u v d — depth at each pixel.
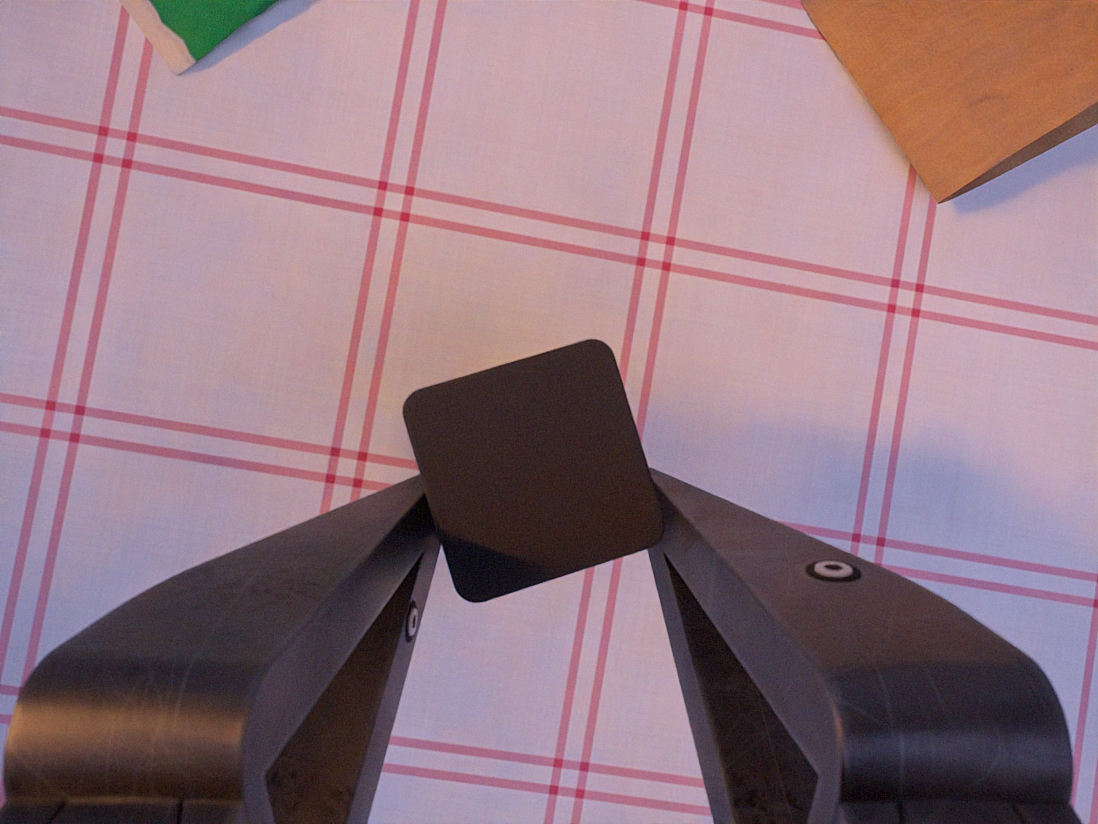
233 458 0.222
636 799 0.229
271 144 0.225
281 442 0.224
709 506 0.120
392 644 0.117
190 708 0.069
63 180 0.220
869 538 0.237
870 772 0.069
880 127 0.240
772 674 0.084
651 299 0.233
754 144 0.237
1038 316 0.243
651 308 0.233
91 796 0.069
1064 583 0.242
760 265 0.236
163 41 0.221
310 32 0.227
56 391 0.219
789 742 0.107
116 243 0.221
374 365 0.226
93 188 0.221
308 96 0.227
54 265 0.220
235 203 0.224
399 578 0.115
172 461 0.221
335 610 0.089
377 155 0.228
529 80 0.232
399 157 0.228
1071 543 0.242
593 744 0.229
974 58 0.224
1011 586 0.240
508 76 0.231
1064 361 0.243
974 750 0.069
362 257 0.227
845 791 0.069
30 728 0.069
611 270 0.233
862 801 0.070
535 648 0.228
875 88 0.232
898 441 0.238
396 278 0.227
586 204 0.232
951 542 0.239
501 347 0.229
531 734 0.227
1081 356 0.244
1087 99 0.219
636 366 0.232
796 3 0.239
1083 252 0.245
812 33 0.239
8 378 0.218
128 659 0.072
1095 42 0.221
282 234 0.225
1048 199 0.244
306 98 0.226
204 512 0.221
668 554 0.127
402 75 0.229
